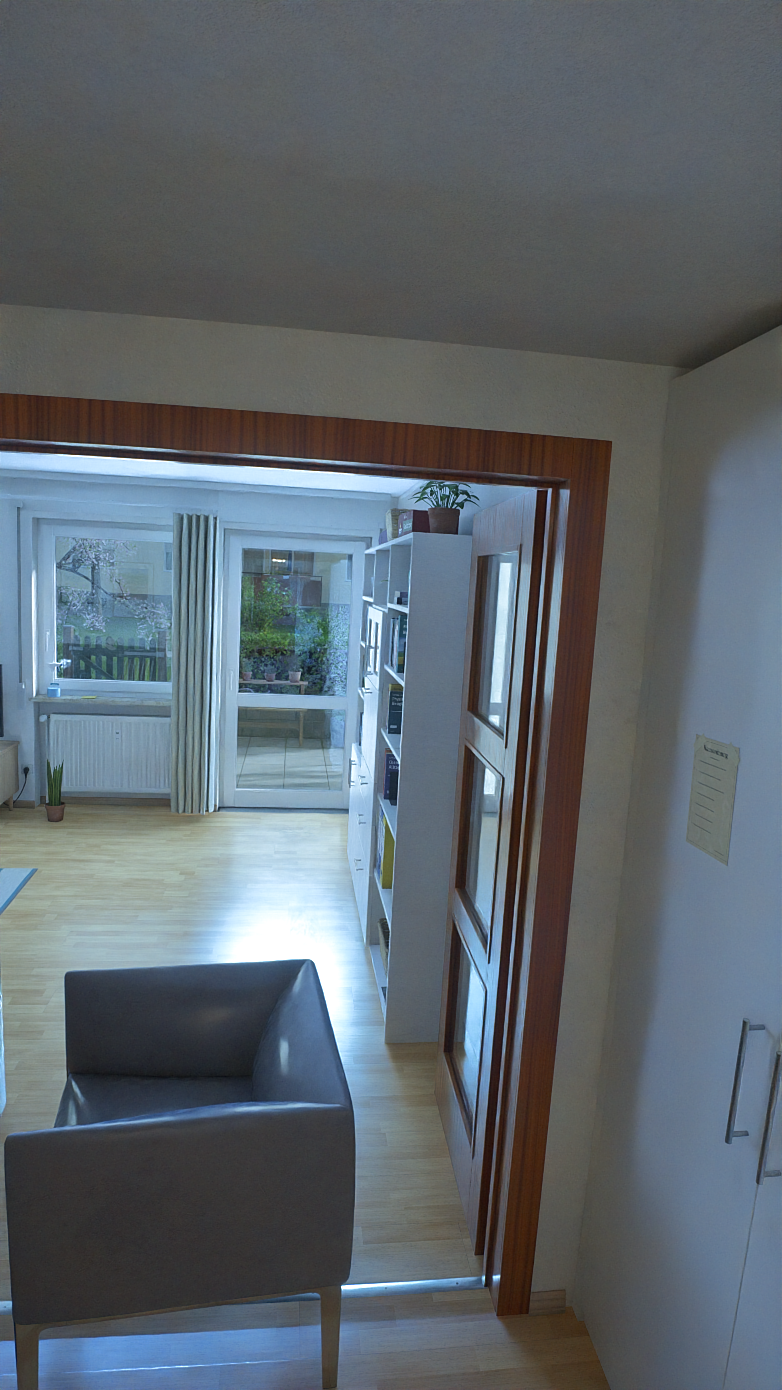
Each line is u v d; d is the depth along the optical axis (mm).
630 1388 1612
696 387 1513
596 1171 1847
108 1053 2063
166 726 5877
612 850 1776
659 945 1587
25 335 1460
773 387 1261
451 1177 2390
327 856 5164
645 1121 1612
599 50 679
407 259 1163
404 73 728
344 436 1552
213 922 4084
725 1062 1330
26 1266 1498
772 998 1209
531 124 799
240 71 736
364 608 4794
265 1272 1613
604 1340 1753
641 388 1624
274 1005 2136
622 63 694
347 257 1167
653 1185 1563
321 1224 1623
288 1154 1582
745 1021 1218
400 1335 1858
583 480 1626
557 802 1728
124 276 1284
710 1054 1378
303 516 5740
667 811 1577
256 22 666
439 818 2974
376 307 1378
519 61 701
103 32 686
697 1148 1405
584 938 1801
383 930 3653
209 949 3786
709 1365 1323
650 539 1676
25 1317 1516
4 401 1462
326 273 1234
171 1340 1809
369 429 1556
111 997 2073
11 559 5534
